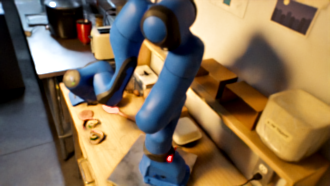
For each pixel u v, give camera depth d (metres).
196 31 1.231
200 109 1.342
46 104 2.745
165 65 0.764
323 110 0.741
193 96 1.375
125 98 1.502
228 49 1.065
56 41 1.997
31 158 2.173
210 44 1.159
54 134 2.413
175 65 0.731
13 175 2.032
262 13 0.886
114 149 1.180
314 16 0.737
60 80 1.925
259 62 0.939
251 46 0.956
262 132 0.777
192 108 1.410
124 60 0.807
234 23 1.007
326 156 0.797
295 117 0.674
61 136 2.005
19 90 2.891
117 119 1.346
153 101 0.815
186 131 1.216
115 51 0.807
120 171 1.071
